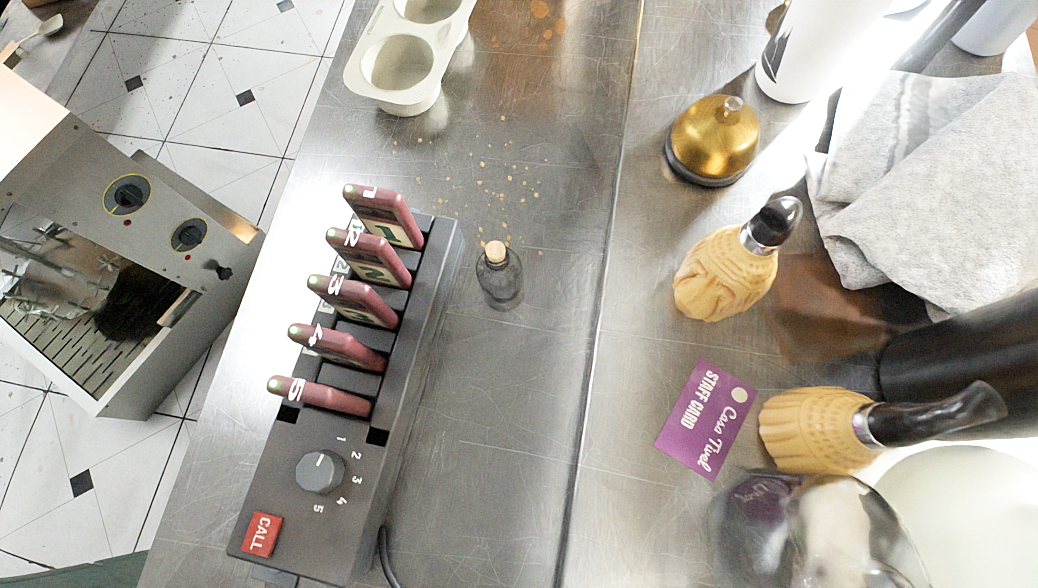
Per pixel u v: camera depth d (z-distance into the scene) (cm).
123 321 133.5
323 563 34.1
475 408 42.2
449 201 48.5
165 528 39.9
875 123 42.8
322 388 30.7
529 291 45.4
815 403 32.7
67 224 90.0
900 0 49.3
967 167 38.0
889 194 38.0
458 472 40.6
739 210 43.6
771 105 47.0
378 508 36.9
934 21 41.4
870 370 38.9
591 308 44.7
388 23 50.4
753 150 41.8
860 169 41.3
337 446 36.5
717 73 48.3
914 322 40.0
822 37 39.2
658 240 42.9
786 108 46.8
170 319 123.1
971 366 30.1
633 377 39.3
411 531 39.3
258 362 44.0
